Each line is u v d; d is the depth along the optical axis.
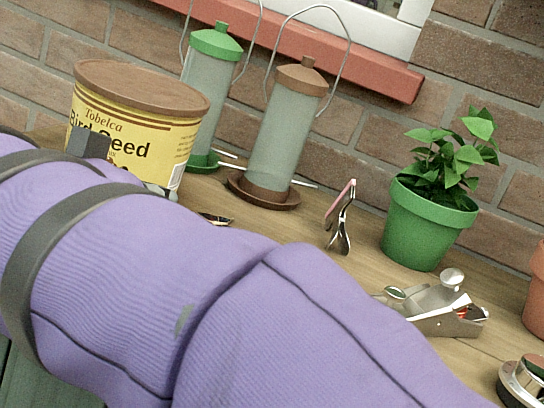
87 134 0.445
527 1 0.861
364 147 0.980
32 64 1.134
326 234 0.851
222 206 0.822
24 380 0.564
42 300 0.212
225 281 0.186
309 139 1.004
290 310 0.170
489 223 0.949
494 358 0.692
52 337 0.211
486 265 0.945
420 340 0.179
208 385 0.166
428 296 0.706
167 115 0.680
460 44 0.900
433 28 0.906
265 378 0.162
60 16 1.090
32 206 0.231
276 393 0.159
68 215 0.222
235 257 0.191
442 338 0.693
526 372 0.605
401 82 0.893
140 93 0.697
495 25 0.880
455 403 0.162
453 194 0.816
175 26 1.032
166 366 0.178
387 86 0.900
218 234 0.205
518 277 0.944
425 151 0.857
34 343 0.222
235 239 0.201
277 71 0.833
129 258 0.201
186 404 0.169
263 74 1.001
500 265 0.961
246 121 1.031
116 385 0.195
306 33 0.921
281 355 0.164
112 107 0.672
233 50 0.851
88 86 0.673
